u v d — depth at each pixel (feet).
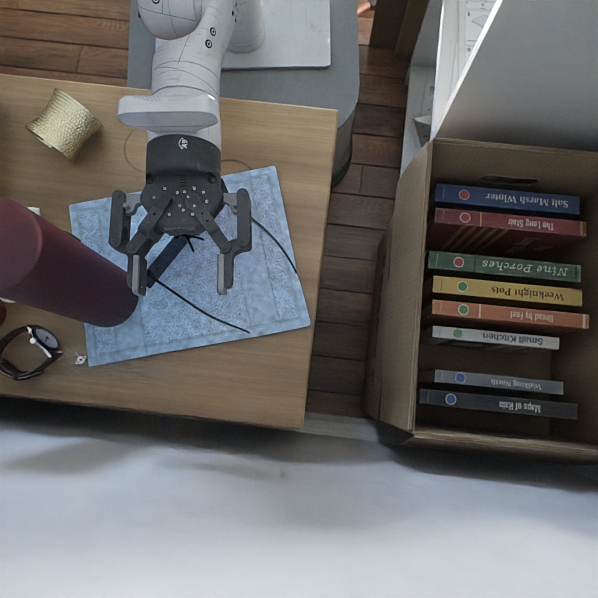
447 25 2.957
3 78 2.218
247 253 2.086
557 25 1.832
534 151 2.321
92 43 4.473
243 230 1.658
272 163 2.157
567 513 1.641
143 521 1.029
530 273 2.595
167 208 1.663
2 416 2.378
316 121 2.184
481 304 2.533
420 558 1.002
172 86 1.659
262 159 2.160
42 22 4.504
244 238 1.649
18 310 2.069
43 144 2.173
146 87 3.349
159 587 0.729
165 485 1.368
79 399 2.016
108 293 1.769
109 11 4.517
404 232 2.500
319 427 3.372
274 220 2.106
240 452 2.129
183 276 2.073
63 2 4.531
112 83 4.416
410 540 1.119
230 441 2.448
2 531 0.879
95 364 2.020
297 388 2.019
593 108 2.297
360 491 1.601
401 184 2.666
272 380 2.024
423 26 3.681
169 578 0.764
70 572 0.744
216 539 0.971
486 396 2.506
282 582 0.800
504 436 2.513
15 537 0.858
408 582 0.864
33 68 4.443
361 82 4.410
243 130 2.179
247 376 2.027
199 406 2.011
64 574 0.735
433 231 2.765
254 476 1.642
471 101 2.353
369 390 3.601
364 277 4.160
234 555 0.895
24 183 2.148
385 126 4.351
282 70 3.364
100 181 2.148
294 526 1.122
